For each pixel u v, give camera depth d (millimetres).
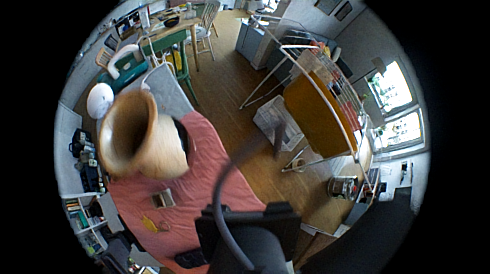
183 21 521
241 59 1435
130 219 180
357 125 466
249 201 267
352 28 644
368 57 847
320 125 533
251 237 71
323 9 407
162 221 208
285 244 85
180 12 558
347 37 951
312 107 515
